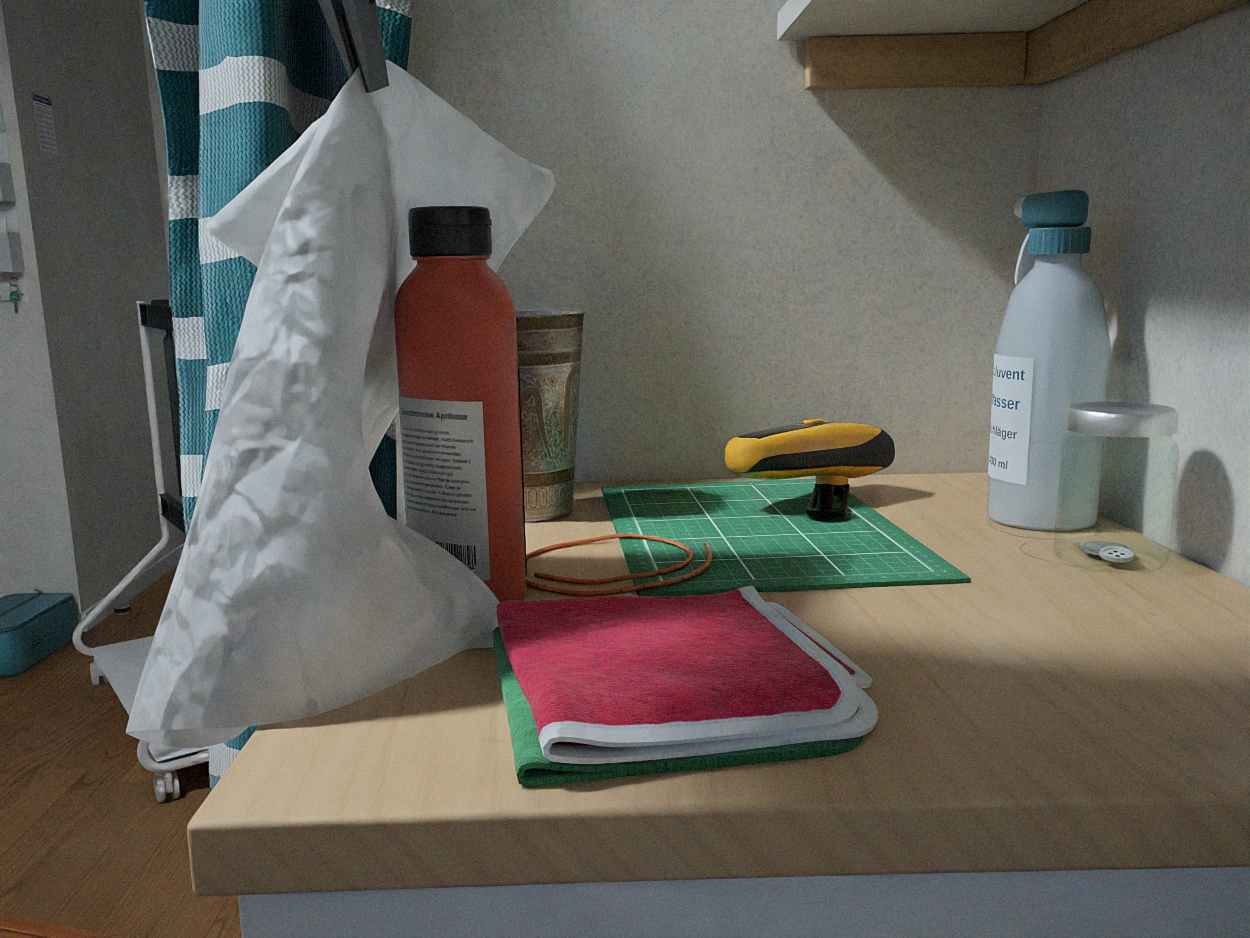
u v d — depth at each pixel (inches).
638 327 33.11
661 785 14.29
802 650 17.05
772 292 33.00
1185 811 13.86
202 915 72.91
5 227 120.04
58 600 124.34
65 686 113.13
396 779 14.60
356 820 13.65
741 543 25.77
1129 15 25.28
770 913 14.37
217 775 30.03
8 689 112.71
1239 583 22.47
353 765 15.04
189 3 29.57
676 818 13.72
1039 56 30.29
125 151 144.86
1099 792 13.94
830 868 13.91
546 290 32.82
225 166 28.18
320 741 15.81
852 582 22.55
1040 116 32.15
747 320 33.15
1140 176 26.42
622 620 18.61
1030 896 14.41
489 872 13.81
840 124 32.06
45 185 123.67
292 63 30.00
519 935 14.35
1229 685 17.26
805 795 13.96
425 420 20.76
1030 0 27.24
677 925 14.38
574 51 31.47
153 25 29.18
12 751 98.29
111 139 140.80
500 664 17.77
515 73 31.56
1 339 122.84
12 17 117.96
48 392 124.15
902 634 19.76
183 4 29.50
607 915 14.32
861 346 33.39
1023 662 18.33
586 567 24.41
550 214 32.38
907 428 33.95
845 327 33.26
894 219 32.65
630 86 31.70
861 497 30.90
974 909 14.43
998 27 30.40
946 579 22.68
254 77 27.86
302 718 16.62
